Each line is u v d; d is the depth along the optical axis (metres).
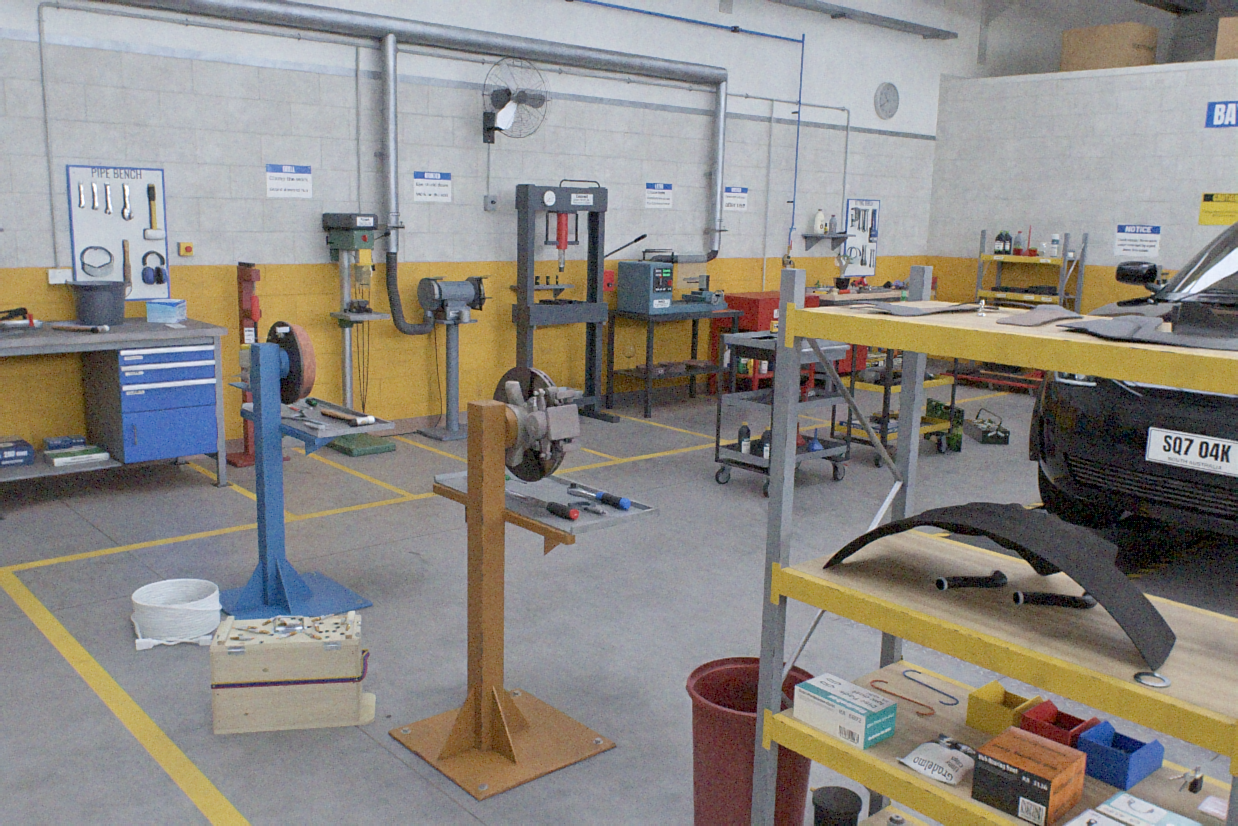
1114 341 1.794
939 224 11.542
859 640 4.186
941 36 11.073
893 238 11.262
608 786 3.079
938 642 2.052
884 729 2.298
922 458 7.359
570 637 4.135
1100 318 2.211
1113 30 10.271
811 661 3.977
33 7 5.788
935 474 6.913
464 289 7.492
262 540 4.299
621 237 8.789
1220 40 9.589
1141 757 2.146
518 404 3.136
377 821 2.873
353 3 6.968
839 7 9.860
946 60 11.383
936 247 11.598
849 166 10.591
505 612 4.369
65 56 5.926
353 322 7.008
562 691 3.673
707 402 9.265
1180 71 9.595
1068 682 1.864
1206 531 6.001
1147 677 1.833
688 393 9.596
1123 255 10.133
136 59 6.166
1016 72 12.320
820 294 9.710
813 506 6.078
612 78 8.436
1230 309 4.893
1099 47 10.398
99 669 3.740
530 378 3.159
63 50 5.914
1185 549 5.472
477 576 3.144
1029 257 10.395
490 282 8.013
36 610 4.250
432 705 3.544
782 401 2.277
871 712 2.263
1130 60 10.231
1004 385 10.677
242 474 6.422
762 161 9.755
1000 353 1.894
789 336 2.243
